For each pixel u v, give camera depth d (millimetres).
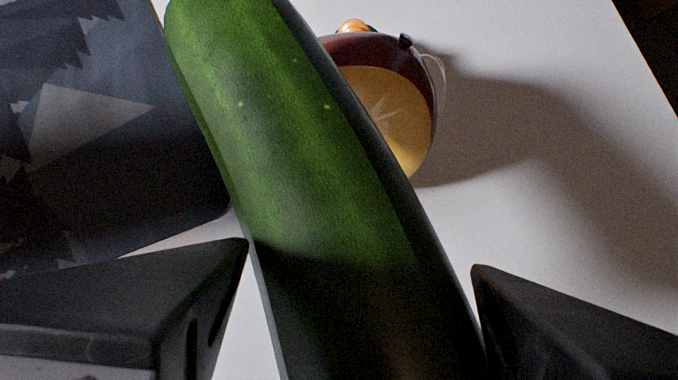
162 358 60
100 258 204
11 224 195
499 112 310
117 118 222
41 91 213
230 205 231
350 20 236
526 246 288
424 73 208
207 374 87
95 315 61
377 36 208
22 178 201
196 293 75
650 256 323
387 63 198
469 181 286
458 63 309
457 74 306
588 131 335
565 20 359
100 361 59
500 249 281
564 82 340
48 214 201
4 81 209
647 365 65
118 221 210
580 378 65
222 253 100
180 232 219
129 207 213
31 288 68
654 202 339
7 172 200
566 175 316
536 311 84
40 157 206
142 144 223
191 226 221
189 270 85
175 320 64
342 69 197
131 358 58
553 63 341
